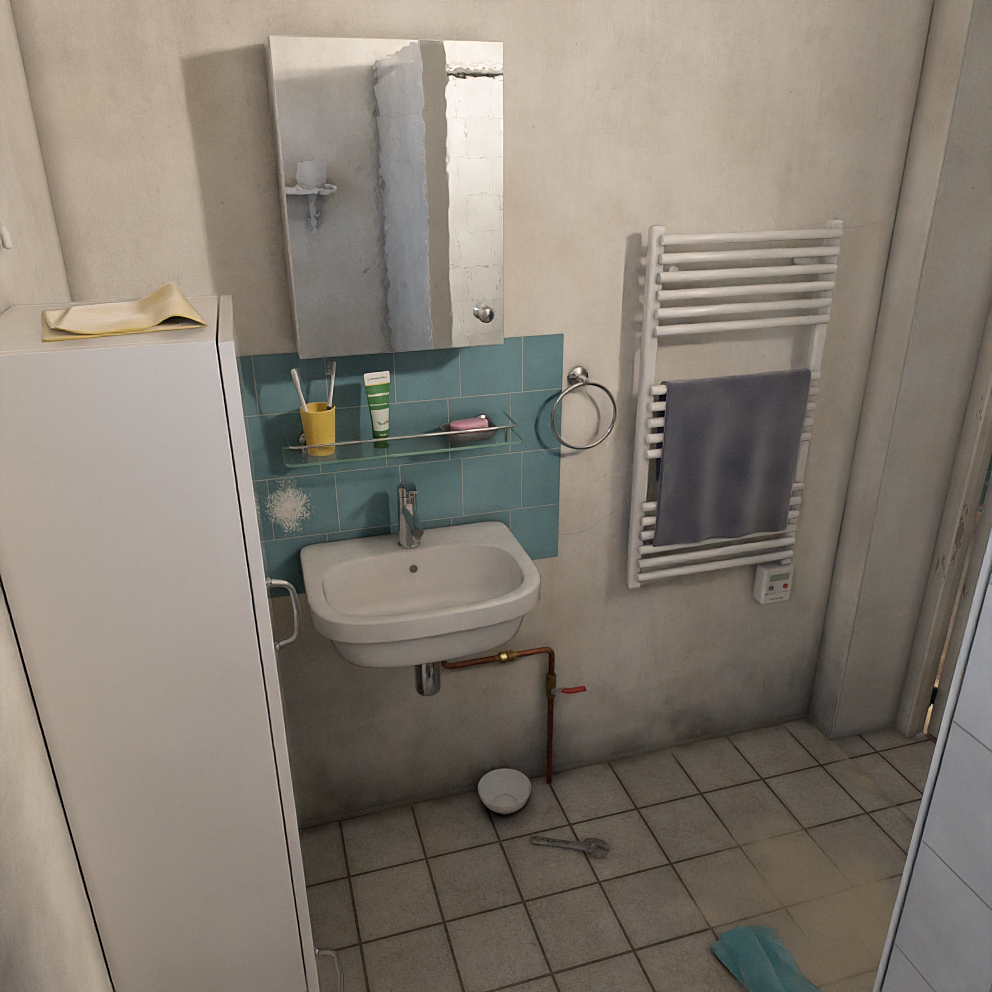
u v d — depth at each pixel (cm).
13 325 104.4
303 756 216.0
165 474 99.5
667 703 246.2
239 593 108.1
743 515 212.8
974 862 78.3
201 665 110.5
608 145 178.6
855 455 230.0
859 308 212.8
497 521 204.1
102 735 110.2
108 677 107.3
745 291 190.5
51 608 101.8
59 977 102.9
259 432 180.3
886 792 235.9
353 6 155.1
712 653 243.8
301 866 128.7
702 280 197.1
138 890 121.4
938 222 196.3
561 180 178.5
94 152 152.1
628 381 201.7
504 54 165.7
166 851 120.2
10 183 125.9
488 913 199.6
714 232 193.3
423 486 196.4
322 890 206.0
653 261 183.4
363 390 183.4
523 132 172.5
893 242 207.4
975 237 201.0
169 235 160.8
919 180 197.2
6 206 122.1
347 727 216.5
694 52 176.3
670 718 248.9
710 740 256.7
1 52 130.1
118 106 150.5
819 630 252.9
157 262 162.0
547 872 210.7
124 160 153.9
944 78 187.0
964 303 207.5
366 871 211.3
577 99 173.1
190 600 106.6
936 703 253.7
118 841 117.2
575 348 194.3
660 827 224.3
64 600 101.8
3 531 96.7
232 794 119.7
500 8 162.4
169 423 97.4
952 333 210.0
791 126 188.8
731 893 204.5
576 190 180.3
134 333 99.5
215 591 107.1
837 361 217.1
